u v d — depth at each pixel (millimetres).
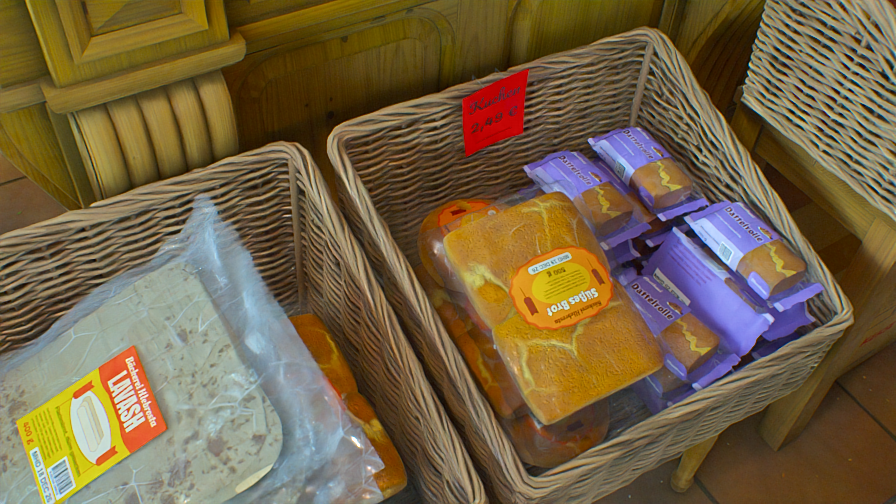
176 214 949
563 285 942
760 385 996
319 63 1098
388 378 947
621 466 941
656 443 954
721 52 1441
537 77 1091
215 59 878
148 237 954
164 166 933
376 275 1019
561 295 936
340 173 966
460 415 946
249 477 722
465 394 881
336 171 976
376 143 1025
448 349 892
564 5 1253
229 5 883
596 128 1217
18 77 818
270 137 1135
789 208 1771
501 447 860
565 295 938
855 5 939
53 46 789
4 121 940
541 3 1227
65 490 752
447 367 892
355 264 919
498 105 1069
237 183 963
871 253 1087
